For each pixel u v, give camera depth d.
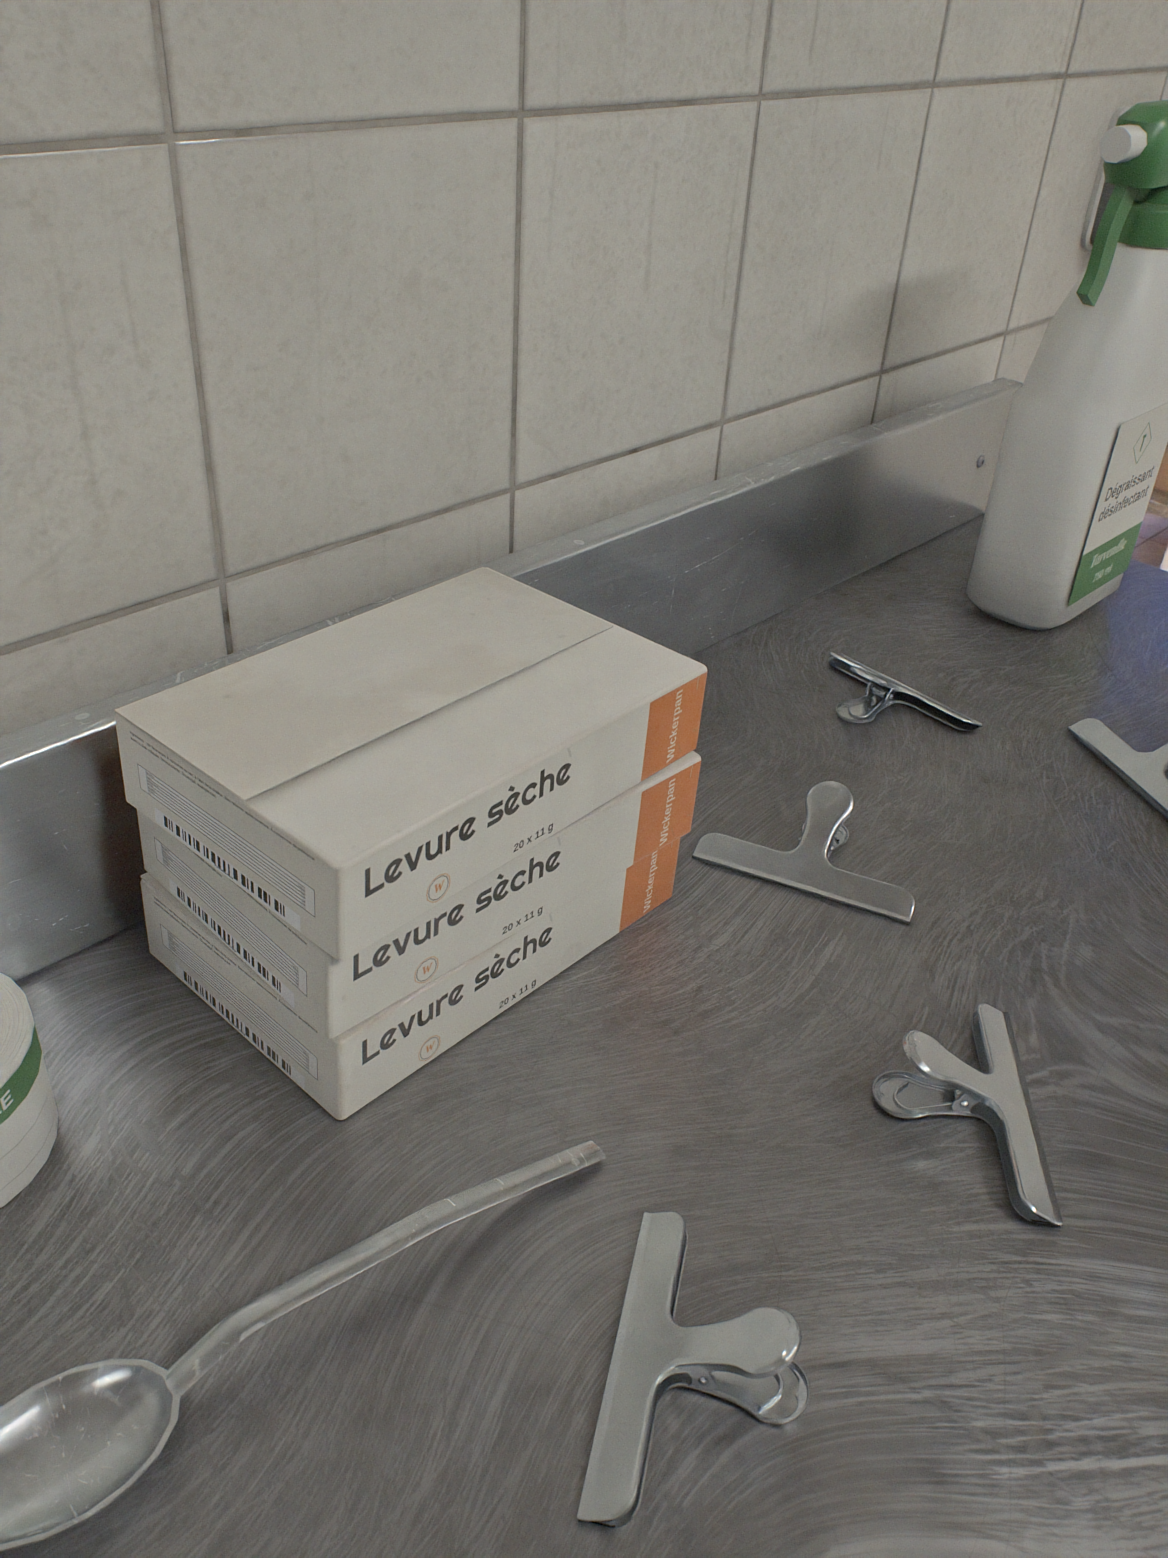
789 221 0.638
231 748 0.395
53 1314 0.352
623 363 0.594
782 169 0.617
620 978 0.476
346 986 0.388
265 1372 0.341
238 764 0.388
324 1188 0.391
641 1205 0.392
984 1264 0.380
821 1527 0.315
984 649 0.714
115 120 0.385
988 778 0.603
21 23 0.356
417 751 0.404
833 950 0.495
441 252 0.492
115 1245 0.371
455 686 0.434
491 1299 0.363
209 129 0.407
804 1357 0.352
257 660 0.442
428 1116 0.417
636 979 0.476
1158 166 0.604
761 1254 0.379
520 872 0.426
